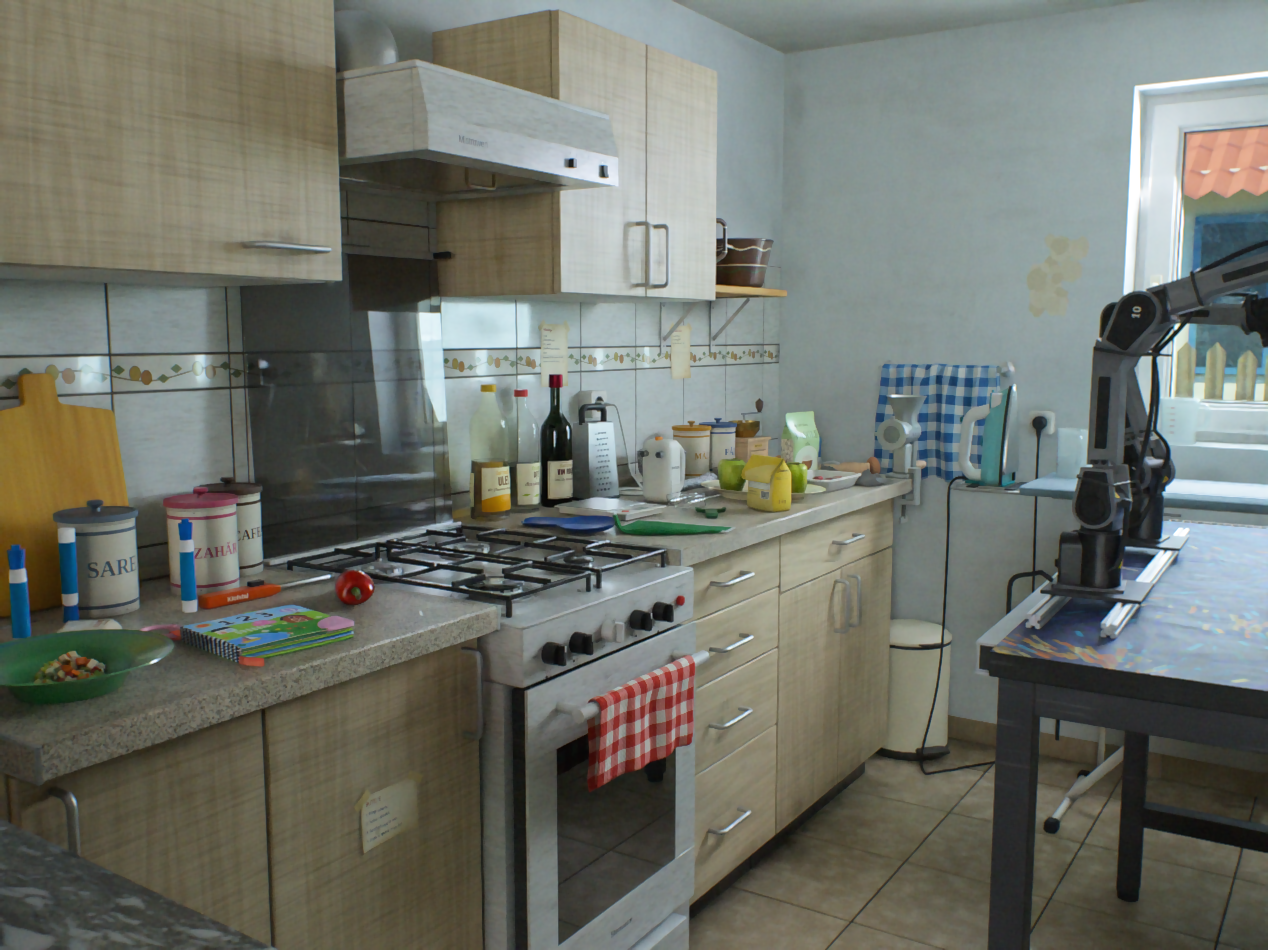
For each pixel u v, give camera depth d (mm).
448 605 1662
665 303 3114
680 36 3095
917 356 3490
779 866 2694
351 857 1502
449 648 1637
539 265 2215
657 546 2123
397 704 1556
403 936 1597
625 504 2506
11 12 1296
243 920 1360
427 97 1658
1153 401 1672
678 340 3192
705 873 2349
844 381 3629
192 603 1615
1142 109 3198
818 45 3518
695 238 2611
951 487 3025
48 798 1145
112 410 1777
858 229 3551
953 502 3477
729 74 3335
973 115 3324
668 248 2449
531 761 1686
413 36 2260
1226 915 2467
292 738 1405
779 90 3611
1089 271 3196
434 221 2346
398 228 2262
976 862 2714
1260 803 3056
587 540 2156
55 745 1104
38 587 1622
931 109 3389
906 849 2783
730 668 2381
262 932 1386
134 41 1424
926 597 3555
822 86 3566
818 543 2722
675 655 2007
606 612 1838
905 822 2937
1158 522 2063
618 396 2961
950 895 2555
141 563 1836
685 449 3070
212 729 1305
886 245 3507
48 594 1633
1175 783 3193
